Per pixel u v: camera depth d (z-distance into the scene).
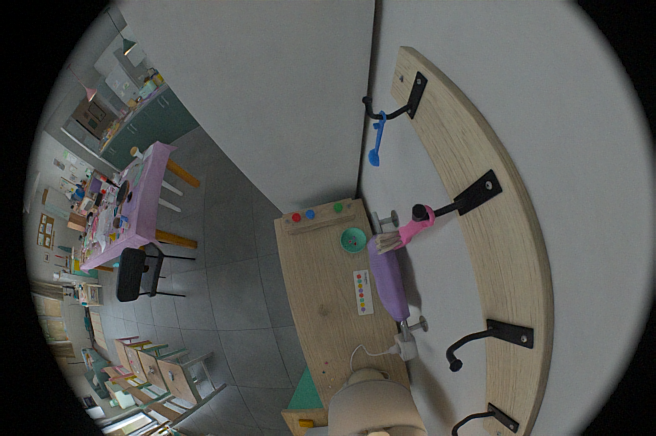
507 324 0.087
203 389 0.945
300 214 0.559
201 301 1.250
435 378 0.267
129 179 0.804
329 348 0.499
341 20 0.140
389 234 0.239
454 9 0.056
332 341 0.506
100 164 1.213
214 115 0.229
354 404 0.254
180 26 0.063
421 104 0.149
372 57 0.232
